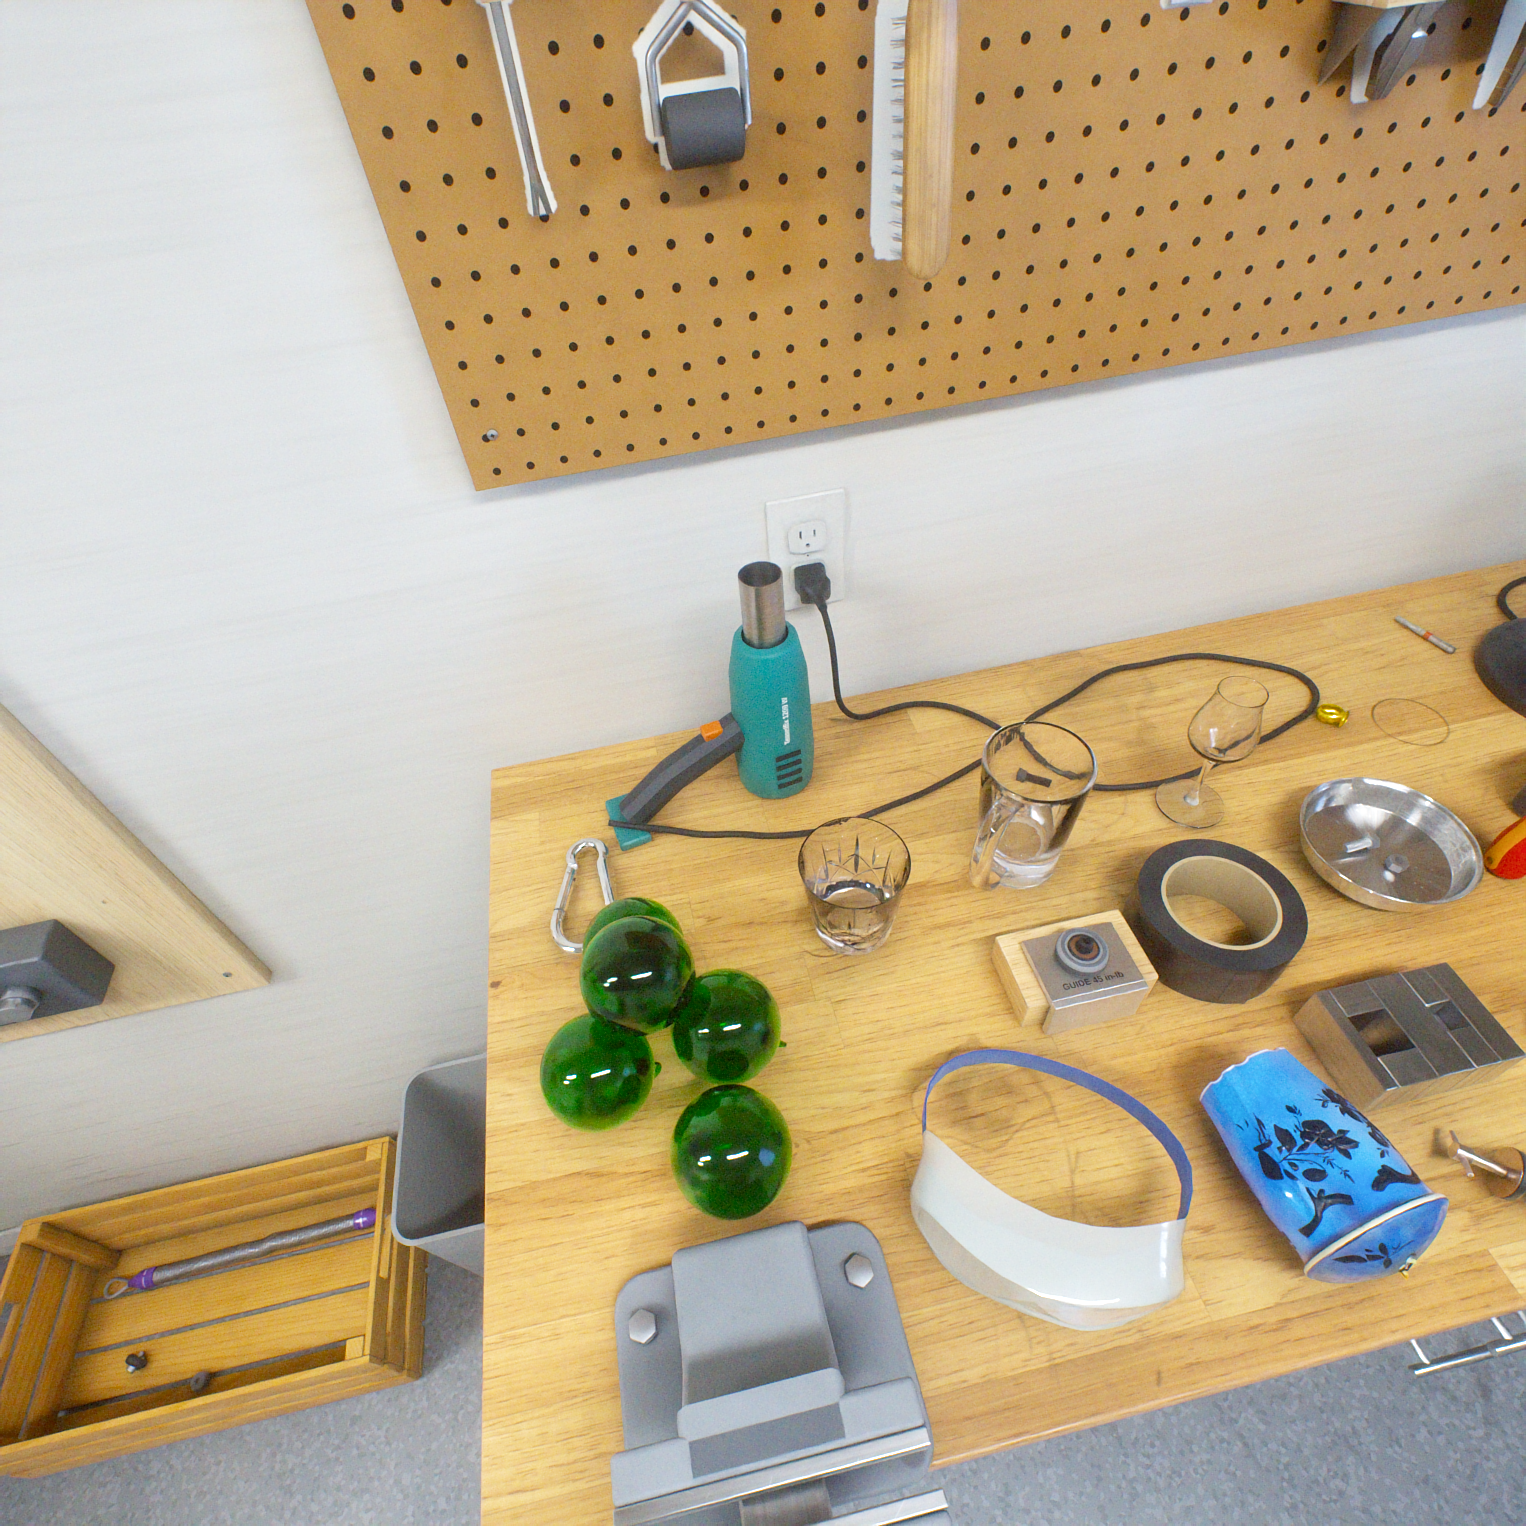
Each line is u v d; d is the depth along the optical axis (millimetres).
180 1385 1286
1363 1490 1096
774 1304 451
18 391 544
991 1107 582
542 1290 531
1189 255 609
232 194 495
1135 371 666
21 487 586
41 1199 1345
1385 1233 443
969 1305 506
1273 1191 487
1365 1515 1080
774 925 694
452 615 727
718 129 470
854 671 869
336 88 454
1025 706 838
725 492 695
